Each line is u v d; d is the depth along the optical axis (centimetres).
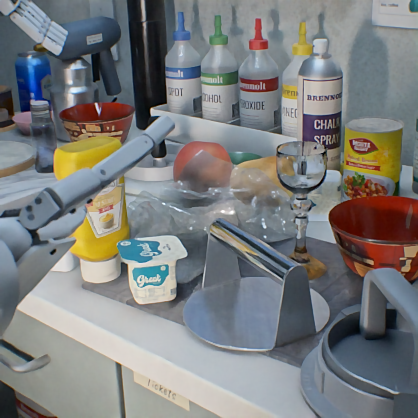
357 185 97.2
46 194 40.4
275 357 65.5
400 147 96.2
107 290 77.7
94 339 72.7
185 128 125.3
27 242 39.9
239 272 78.3
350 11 112.0
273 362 65.1
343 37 114.1
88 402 81.4
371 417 55.7
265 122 117.0
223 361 65.5
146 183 109.1
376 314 63.2
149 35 128.8
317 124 97.6
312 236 89.7
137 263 71.0
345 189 99.4
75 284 80.1
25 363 88.6
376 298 62.7
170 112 126.8
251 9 124.2
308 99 96.9
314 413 58.4
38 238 41.8
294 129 112.0
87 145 75.7
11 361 83.3
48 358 84.2
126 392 75.7
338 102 97.5
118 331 70.8
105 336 71.2
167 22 137.9
